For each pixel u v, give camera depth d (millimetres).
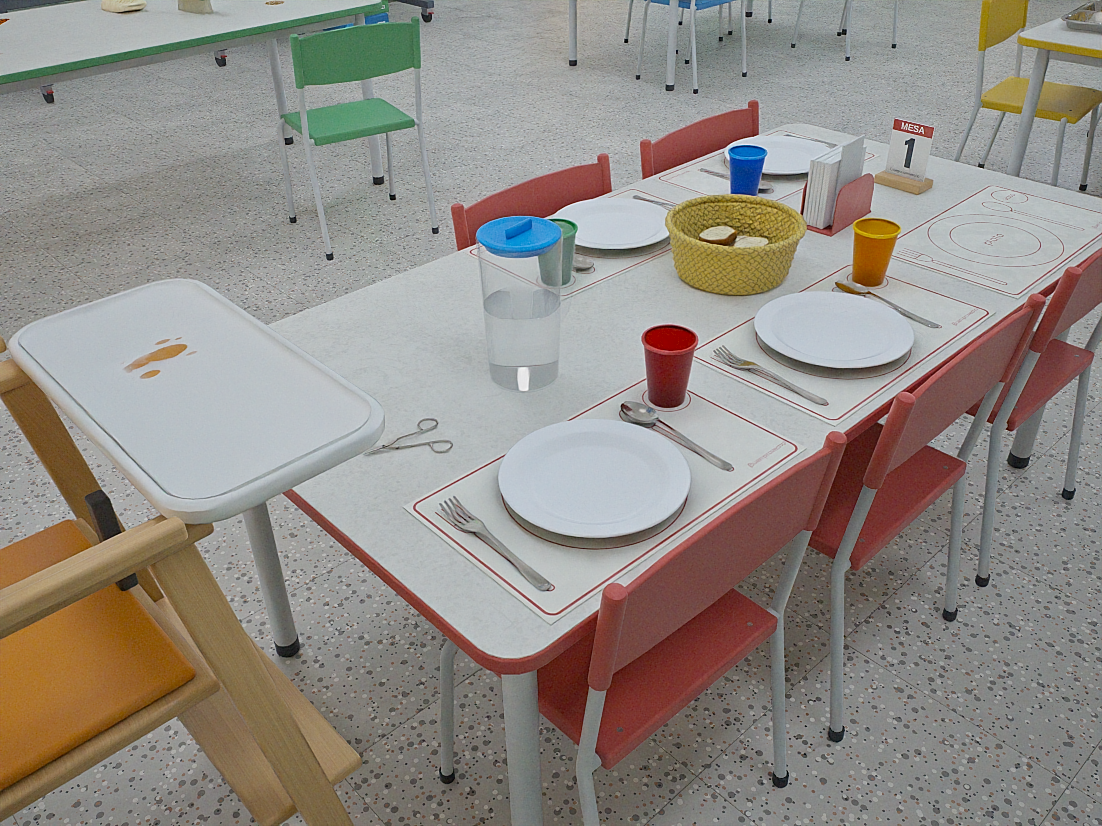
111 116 4429
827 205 1768
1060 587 1849
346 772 1141
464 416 1316
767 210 1679
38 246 3254
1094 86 4485
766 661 1714
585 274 1660
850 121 4154
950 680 1671
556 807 1486
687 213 1684
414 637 1777
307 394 990
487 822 1467
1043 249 1702
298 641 1749
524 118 4287
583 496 1155
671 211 1644
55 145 4109
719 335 1478
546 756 1561
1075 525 1993
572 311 1556
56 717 932
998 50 5042
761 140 2150
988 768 1527
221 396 990
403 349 1468
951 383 1318
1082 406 1959
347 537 1119
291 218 3361
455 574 1062
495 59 5121
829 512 1509
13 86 2706
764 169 2001
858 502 1335
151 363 1047
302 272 3050
